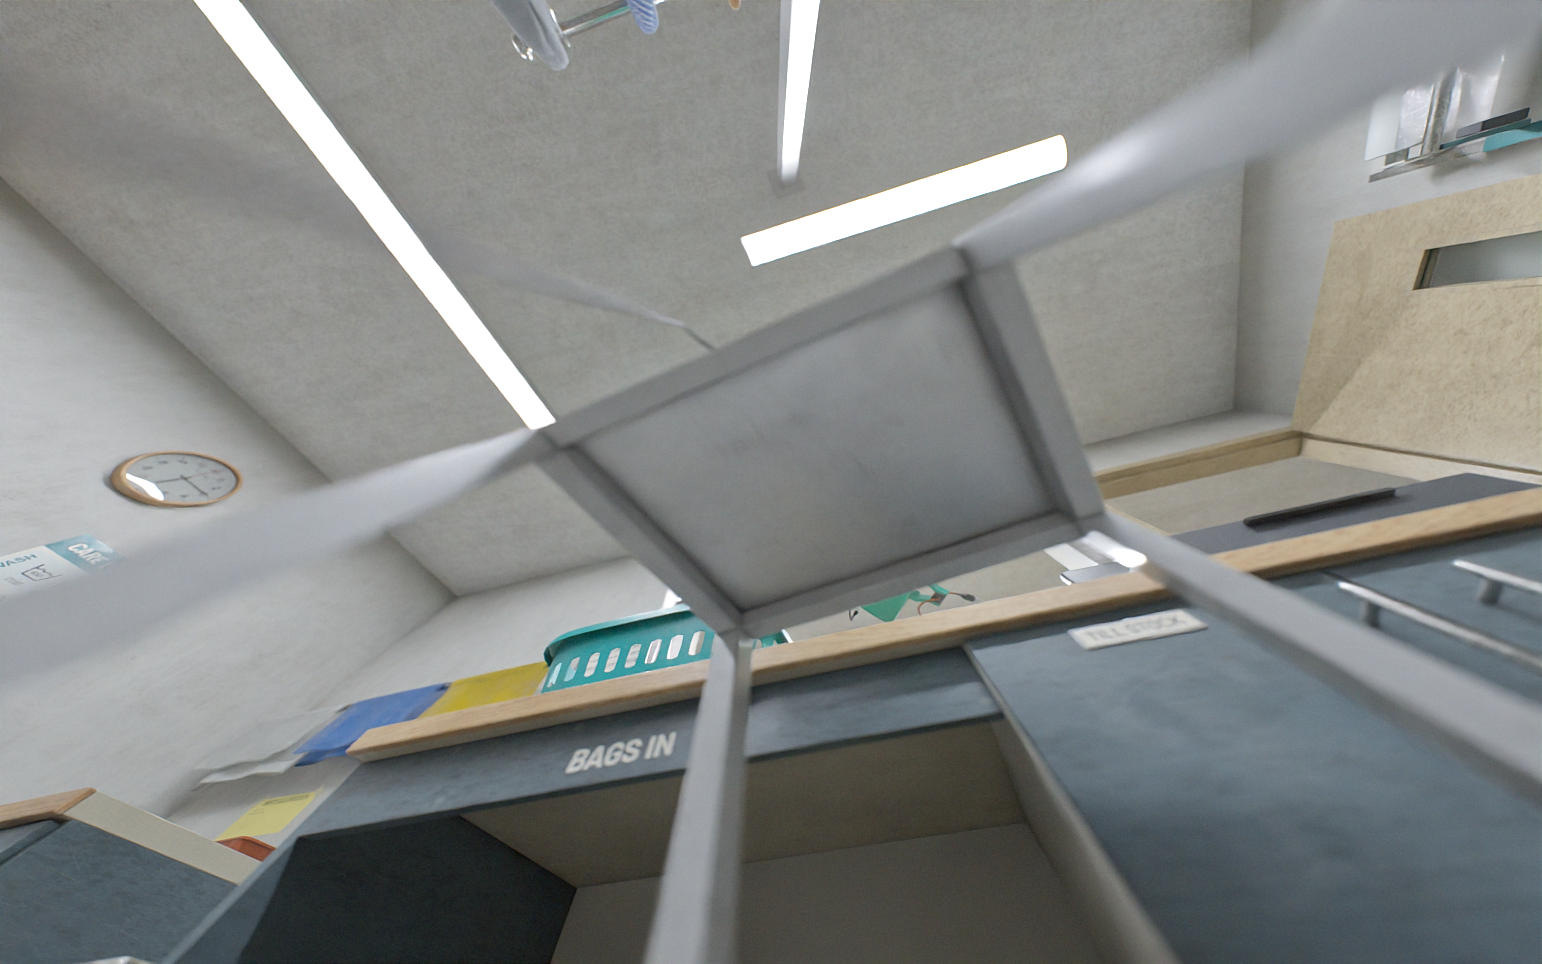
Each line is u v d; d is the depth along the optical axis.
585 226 1.572
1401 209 1.141
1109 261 1.649
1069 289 1.694
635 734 0.482
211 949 0.397
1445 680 0.189
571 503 2.125
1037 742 0.340
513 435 0.311
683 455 0.387
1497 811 0.237
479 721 0.536
